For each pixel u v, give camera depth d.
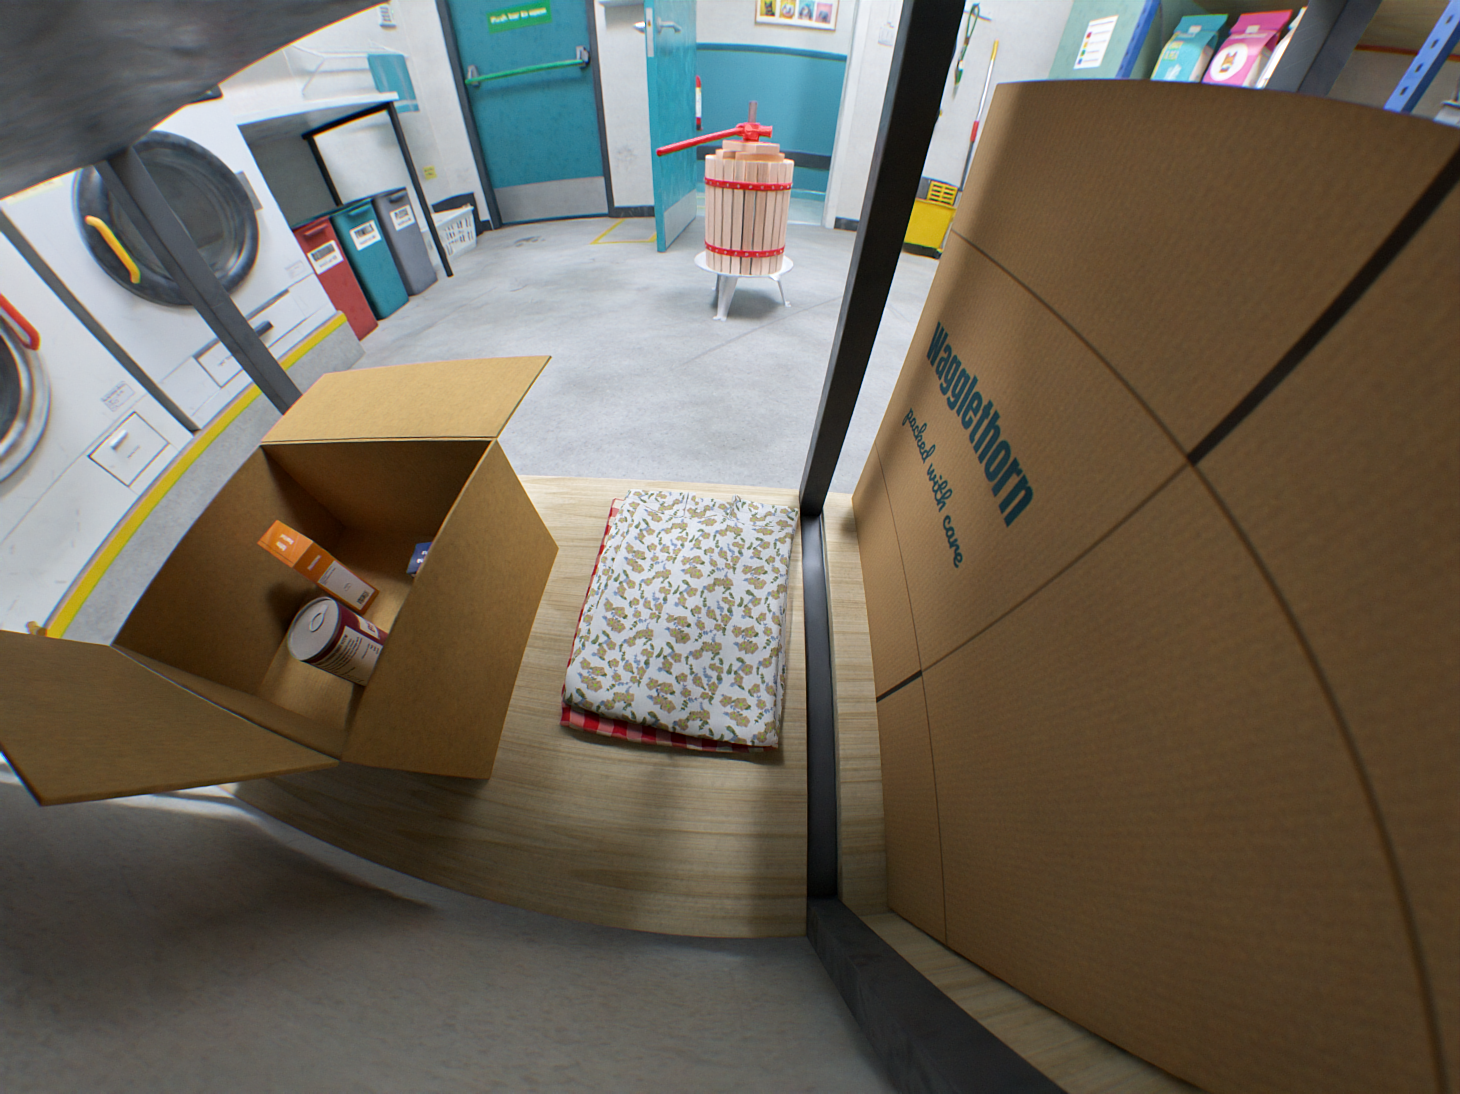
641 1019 0.170
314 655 0.278
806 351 1.164
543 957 0.228
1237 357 0.080
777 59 1.989
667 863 0.312
